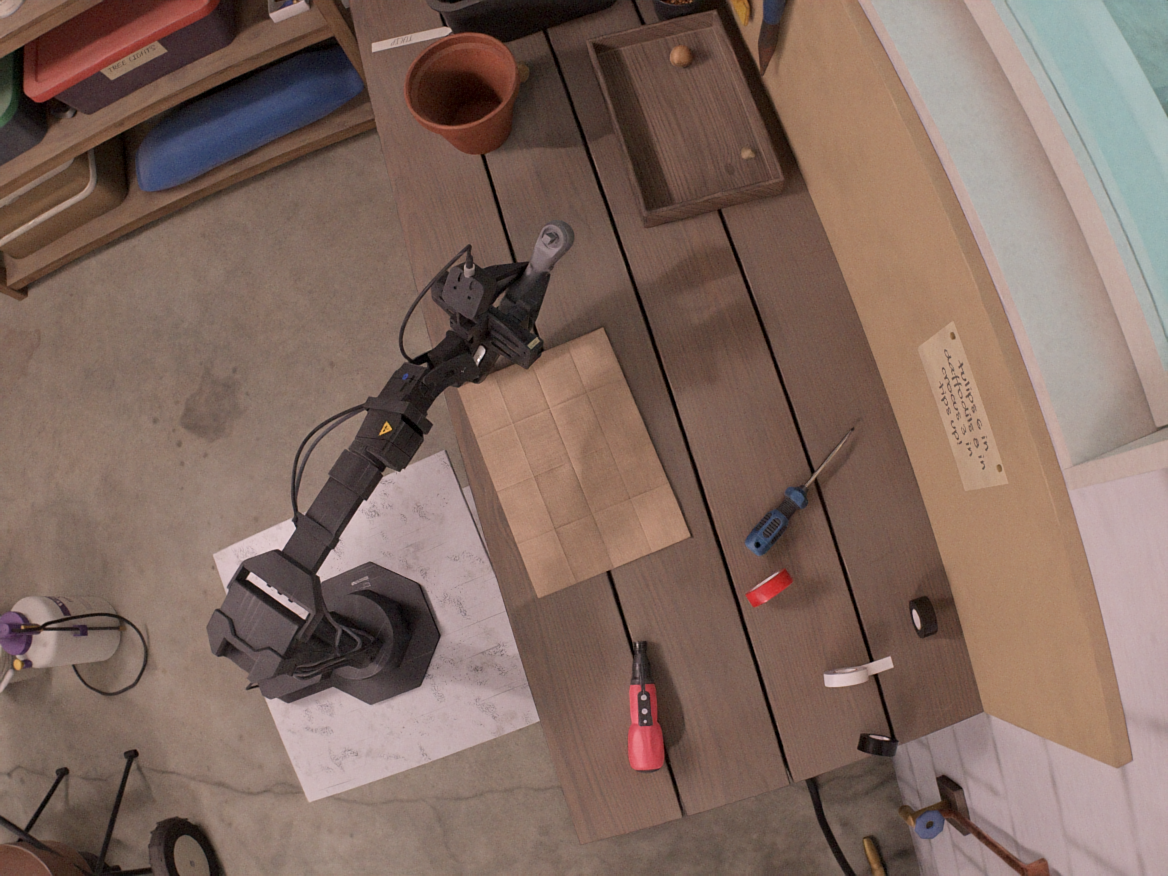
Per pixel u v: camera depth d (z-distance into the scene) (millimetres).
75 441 2130
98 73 1553
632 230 1179
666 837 1855
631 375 1148
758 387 1132
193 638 2017
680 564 1105
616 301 1165
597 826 1060
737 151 1177
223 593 2028
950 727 1287
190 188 2092
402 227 1209
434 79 1146
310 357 2101
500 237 1193
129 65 1579
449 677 1264
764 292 1150
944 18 759
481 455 1148
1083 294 706
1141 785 647
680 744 1069
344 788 1249
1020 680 879
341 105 2023
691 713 1074
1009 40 706
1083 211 696
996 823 1128
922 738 1496
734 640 1084
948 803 1324
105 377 2150
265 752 1958
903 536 1086
